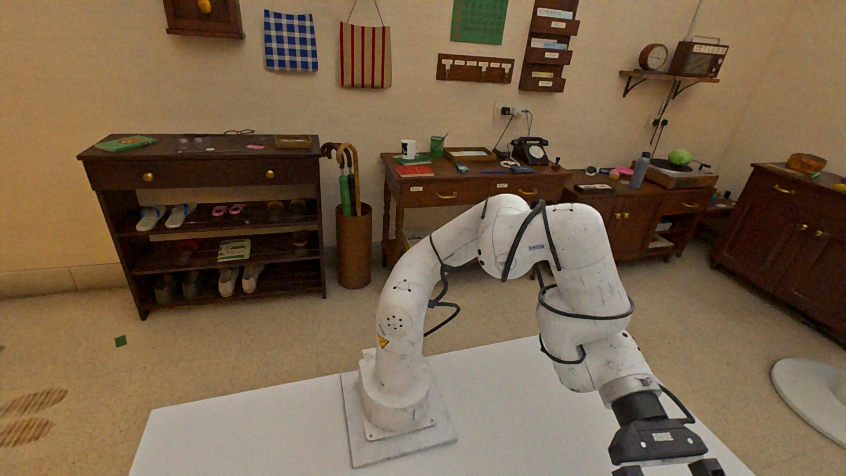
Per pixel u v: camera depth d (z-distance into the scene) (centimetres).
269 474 59.3
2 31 142.6
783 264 226.0
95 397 144.6
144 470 58.3
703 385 175.0
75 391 146.1
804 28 239.9
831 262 205.1
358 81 184.5
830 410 162.4
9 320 174.7
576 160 252.3
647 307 224.4
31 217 174.3
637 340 198.3
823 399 167.0
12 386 145.8
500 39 198.5
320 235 187.8
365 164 210.0
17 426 132.6
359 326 190.3
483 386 77.5
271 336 179.5
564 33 201.7
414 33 185.5
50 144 163.4
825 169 234.5
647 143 263.7
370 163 210.5
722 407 164.9
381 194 221.6
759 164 234.8
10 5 140.0
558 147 243.0
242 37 156.2
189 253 184.0
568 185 223.3
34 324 173.9
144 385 150.9
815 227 210.5
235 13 151.5
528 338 91.0
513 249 45.9
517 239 45.7
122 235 160.4
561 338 50.3
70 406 140.6
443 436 66.1
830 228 204.5
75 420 136.1
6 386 145.6
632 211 229.9
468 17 188.7
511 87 213.9
